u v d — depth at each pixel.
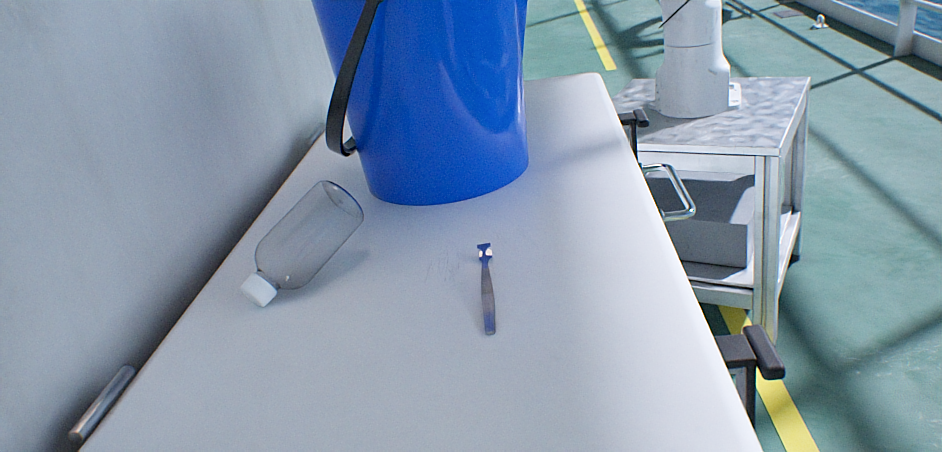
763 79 1.589
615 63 3.650
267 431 0.514
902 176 2.044
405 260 0.720
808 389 1.328
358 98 0.803
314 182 0.967
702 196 1.549
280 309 0.669
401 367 0.558
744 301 1.399
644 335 0.549
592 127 1.001
